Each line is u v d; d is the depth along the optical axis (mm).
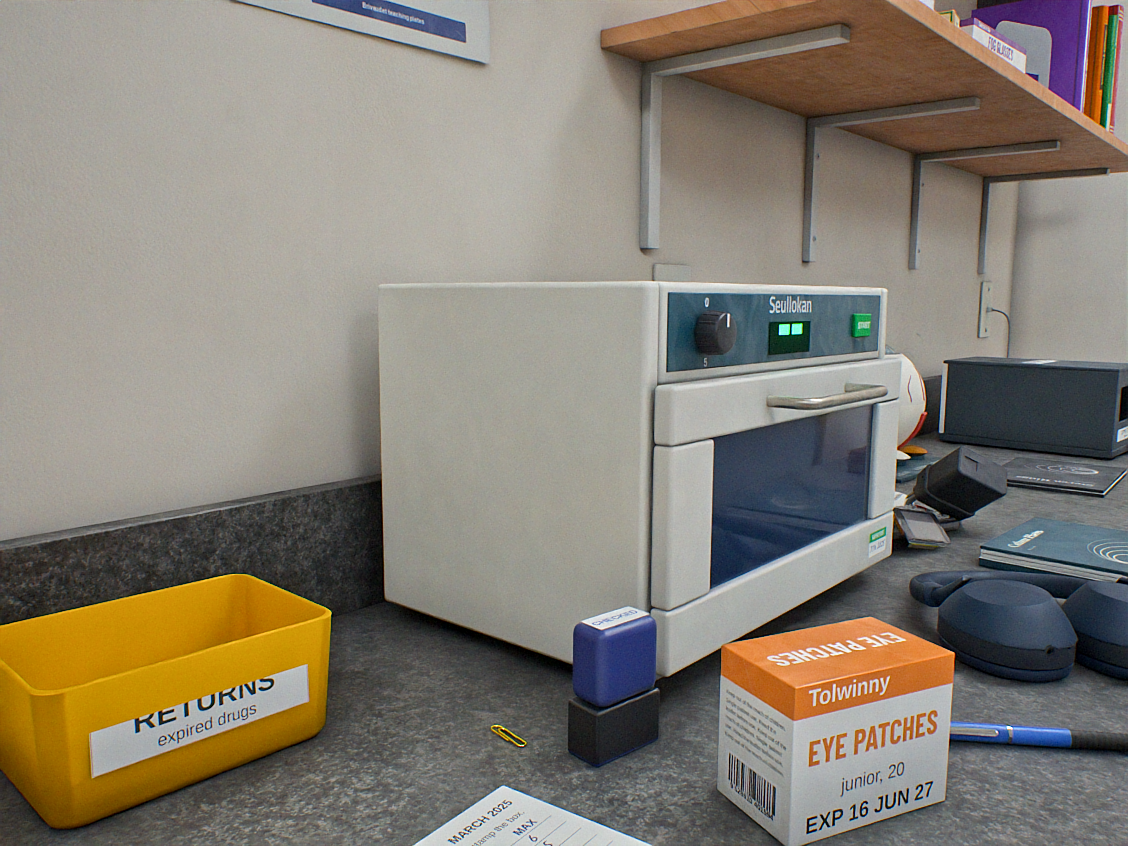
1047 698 557
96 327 559
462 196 776
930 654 430
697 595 546
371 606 717
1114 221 1895
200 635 552
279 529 648
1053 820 426
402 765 474
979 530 962
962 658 605
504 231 817
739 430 566
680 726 518
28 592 526
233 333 628
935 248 1649
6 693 425
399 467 663
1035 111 1181
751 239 1149
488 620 617
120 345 571
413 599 667
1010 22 1408
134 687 421
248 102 621
